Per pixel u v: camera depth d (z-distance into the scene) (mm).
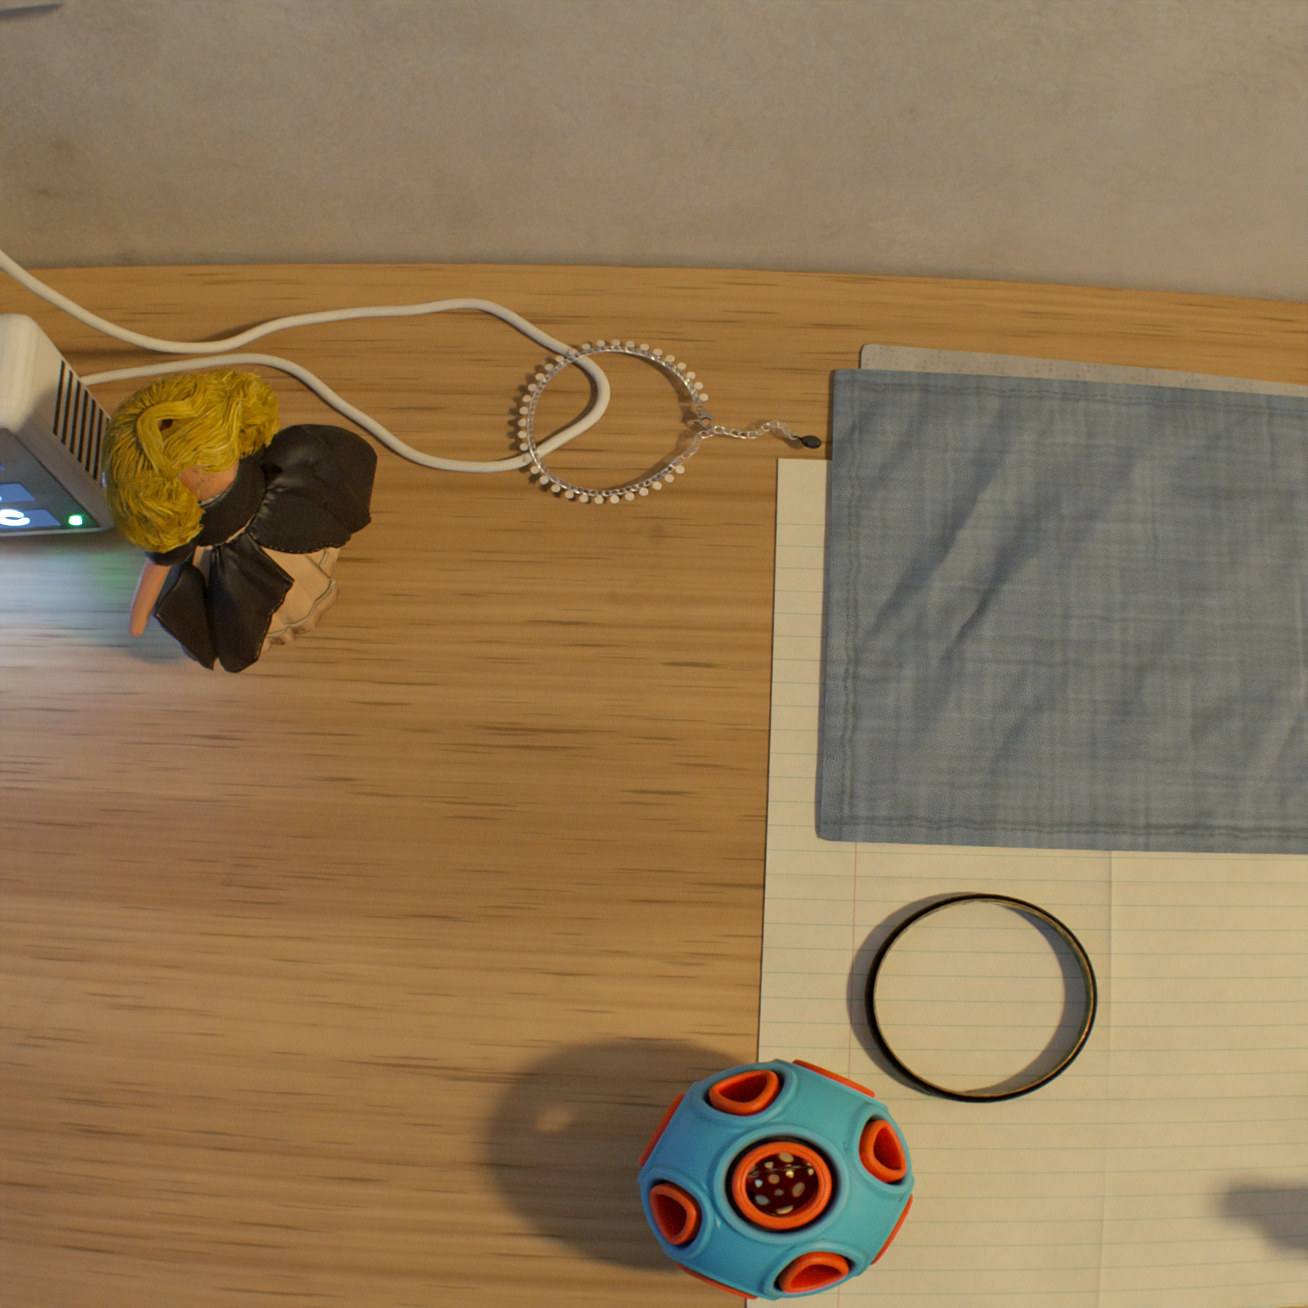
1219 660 570
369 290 615
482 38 483
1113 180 545
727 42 482
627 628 578
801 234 596
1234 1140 528
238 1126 534
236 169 559
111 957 550
